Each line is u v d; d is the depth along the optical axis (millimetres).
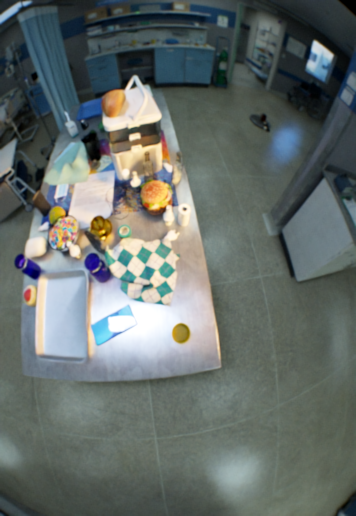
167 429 1209
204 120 2353
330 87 2123
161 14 1555
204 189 1893
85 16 1229
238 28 1698
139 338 617
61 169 887
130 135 625
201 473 1046
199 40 1964
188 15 1566
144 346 609
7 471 864
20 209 1927
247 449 1094
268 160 2079
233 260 1637
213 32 1889
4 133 2393
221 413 1234
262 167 2027
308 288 1525
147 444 1165
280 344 1382
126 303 656
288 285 1545
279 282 1558
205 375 1345
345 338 1316
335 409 1069
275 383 1276
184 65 2349
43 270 702
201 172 1975
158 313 643
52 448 1099
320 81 2136
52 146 2305
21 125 2810
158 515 864
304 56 1708
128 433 1199
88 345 610
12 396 1240
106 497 940
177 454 1128
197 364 585
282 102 2889
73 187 835
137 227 749
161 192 697
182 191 802
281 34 1461
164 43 2038
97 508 868
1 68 1435
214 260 1641
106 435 1187
